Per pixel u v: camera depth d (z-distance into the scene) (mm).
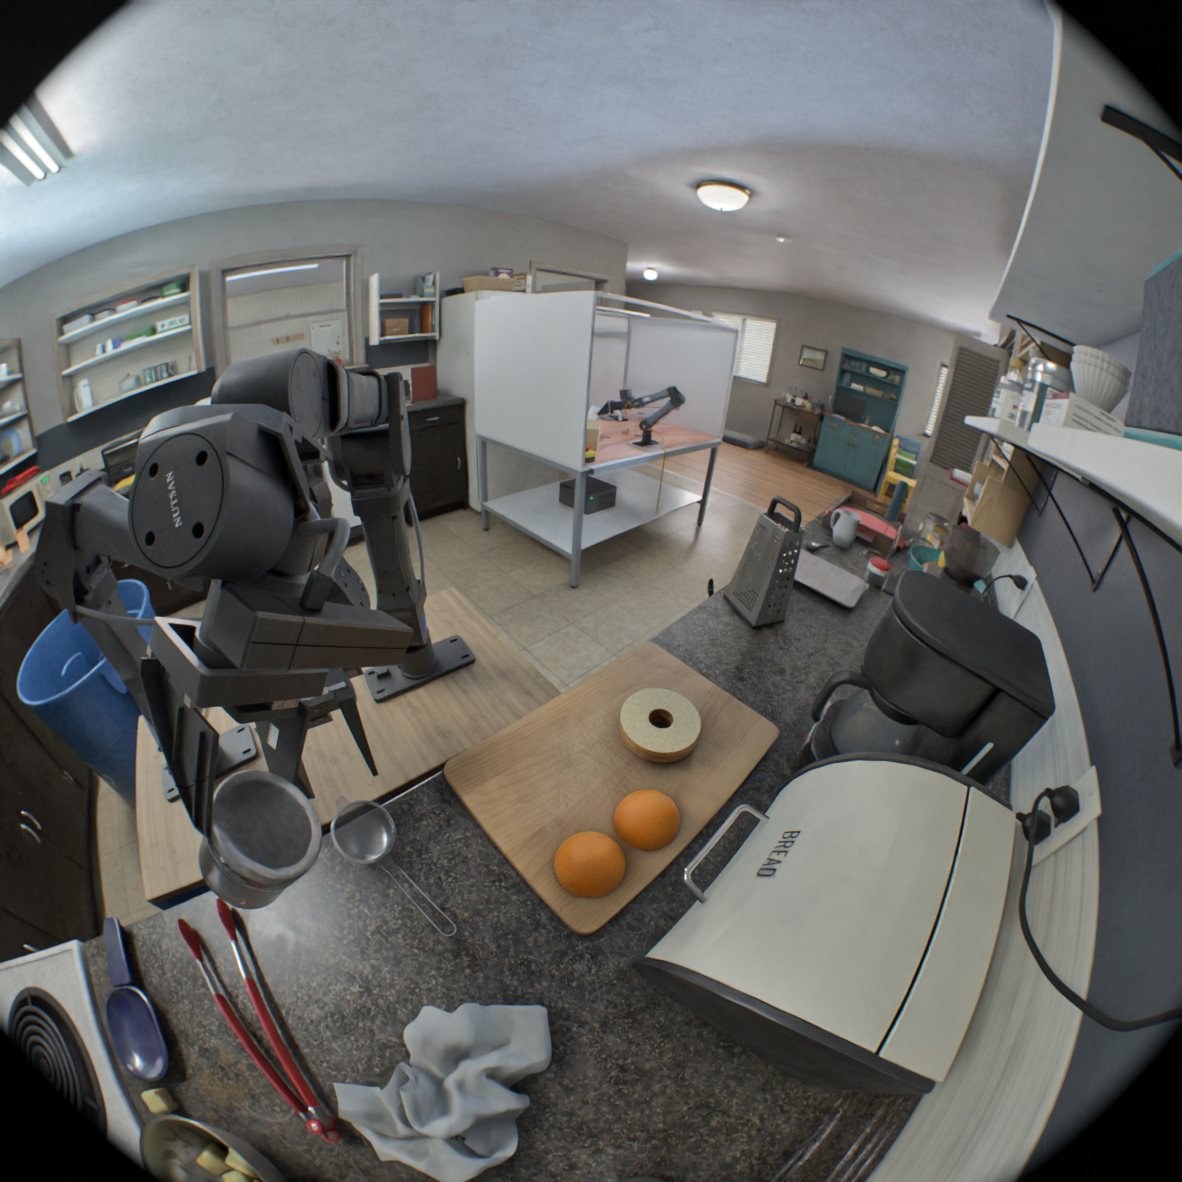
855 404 4682
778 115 832
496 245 2732
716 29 421
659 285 6254
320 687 225
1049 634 403
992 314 541
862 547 1098
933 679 306
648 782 448
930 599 354
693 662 654
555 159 1577
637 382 3226
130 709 659
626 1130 130
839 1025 123
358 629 187
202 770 141
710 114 951
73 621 208
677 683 588
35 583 699
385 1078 147
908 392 4190
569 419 1914
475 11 362
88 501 192
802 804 348
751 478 4562
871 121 641
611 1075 182
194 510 108
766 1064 177
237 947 198
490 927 305
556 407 1946
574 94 901
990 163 485
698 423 2986
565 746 485
